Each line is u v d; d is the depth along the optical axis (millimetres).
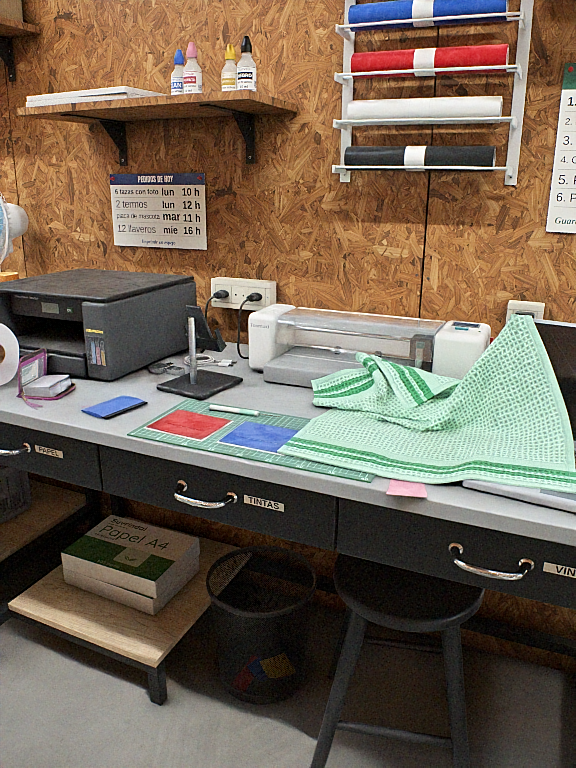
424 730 1314
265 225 1458
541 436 911
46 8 1529
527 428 938
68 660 1502
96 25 1485
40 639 1571
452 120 1151
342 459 896
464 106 1129
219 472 967
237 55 1363
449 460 906
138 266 1645
